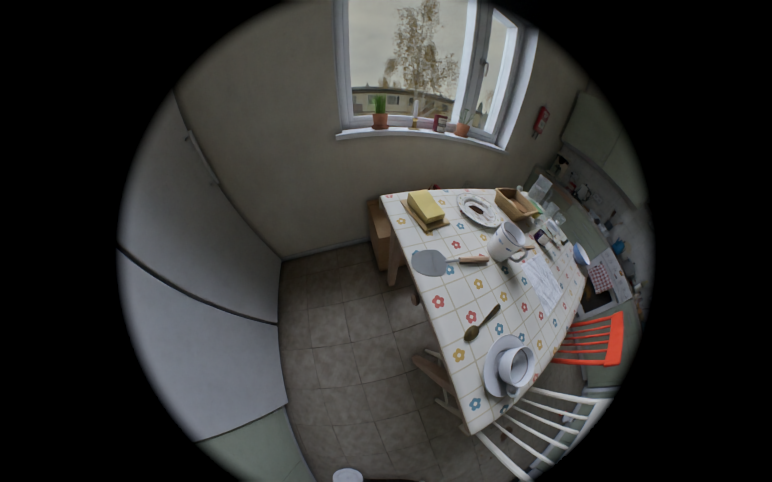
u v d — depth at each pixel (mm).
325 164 623
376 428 457
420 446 353
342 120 529
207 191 315
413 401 578
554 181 712
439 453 291
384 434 429
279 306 900
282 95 260
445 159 770
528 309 235
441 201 451
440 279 291
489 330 221
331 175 689
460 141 626
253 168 459
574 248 317
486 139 747
